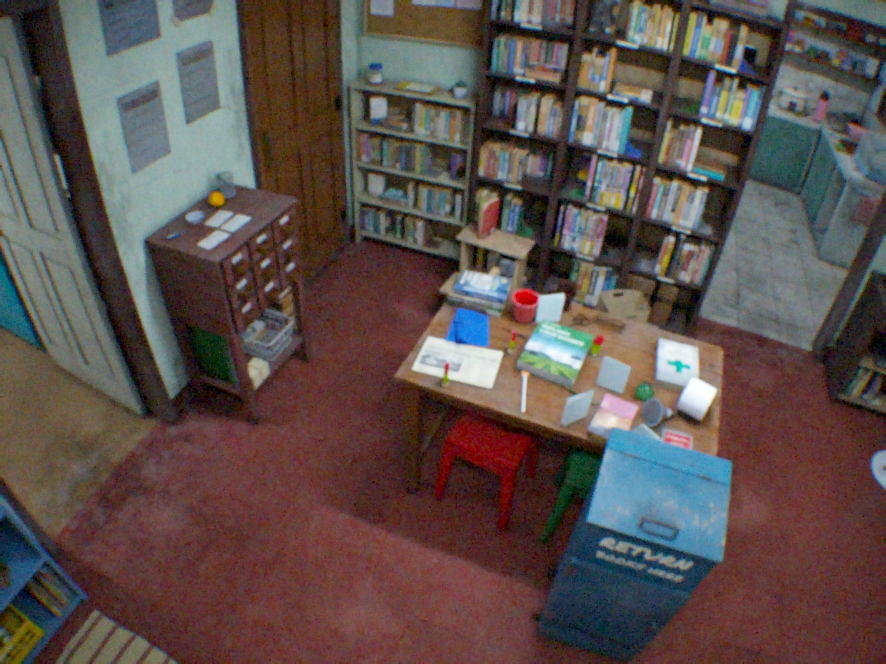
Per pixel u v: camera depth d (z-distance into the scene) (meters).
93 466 2.500
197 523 2.340
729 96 2.472
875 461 2.702
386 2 3.088
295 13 2.665
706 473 1.619
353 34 3.245
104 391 2.819
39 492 2.343
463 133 3.281
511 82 3.137
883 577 2.178
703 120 2.585
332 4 2.925
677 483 1.591
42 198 2.006
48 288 2.437
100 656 1.814
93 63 1.712
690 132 2.661
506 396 2.015
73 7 1.542
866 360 2.865
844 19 2.205
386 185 3.893
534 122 2.998
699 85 2.735
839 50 4.657
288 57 2.755
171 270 2.311
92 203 1.937
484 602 2.165
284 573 2.206
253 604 2.088
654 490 1.572
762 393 3.117
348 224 3.950
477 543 2.370
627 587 1.608
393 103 3.496
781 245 4.462
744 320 3.636
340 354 3.205
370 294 3.630
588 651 2.010
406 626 2.073
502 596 2.188
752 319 3.650
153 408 2.734
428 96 3.204
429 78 3.312
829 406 3.048
